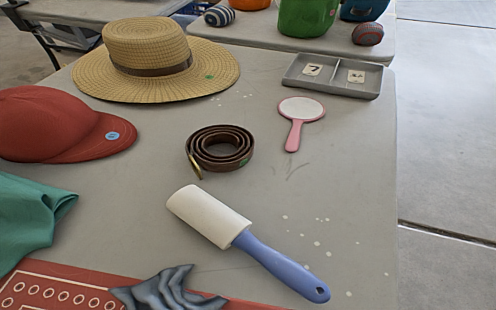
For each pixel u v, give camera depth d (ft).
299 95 1.717
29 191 1.009
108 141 1.343
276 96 1.707
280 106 1.594
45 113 1.172
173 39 1.577
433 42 7.191
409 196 3.749
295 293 0.908
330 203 1.157
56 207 1.050
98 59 1.988
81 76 1.820
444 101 5.326
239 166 1.253
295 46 2.221
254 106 1.632
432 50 6.864
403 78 5.913
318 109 1.576
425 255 3.171
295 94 1.724
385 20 2.606
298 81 1.703
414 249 3.220
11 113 1.126
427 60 6.493
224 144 1.402
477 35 7.528
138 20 1.743
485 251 3.210
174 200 0.998
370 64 1.863
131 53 1.573
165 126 1.498
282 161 1.323
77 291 0.906
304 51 2.241
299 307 0.879
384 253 1.007
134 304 0.838
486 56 6.661
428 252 3.196
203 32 2.379
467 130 4.727
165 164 1.303
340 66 1.945
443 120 4.914
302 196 1.181
